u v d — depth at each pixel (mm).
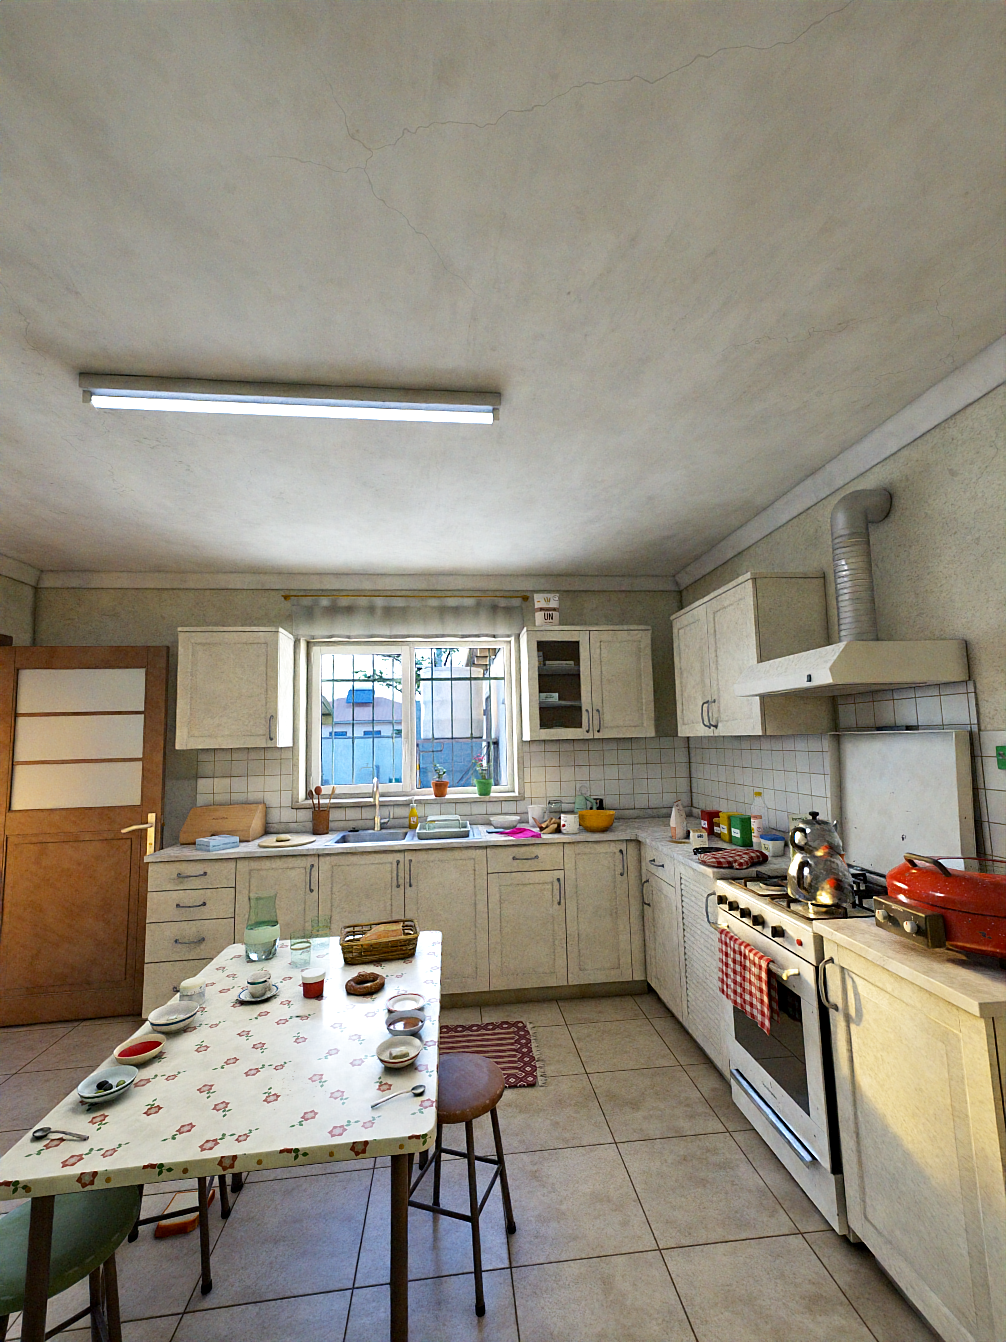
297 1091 1162
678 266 1352
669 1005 2837
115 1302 1195
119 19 885
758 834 2662
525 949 3112
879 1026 1455
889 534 2139
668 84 983
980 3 896
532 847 3167
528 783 3768
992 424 1743
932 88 1006
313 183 1135
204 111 1008
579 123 1038
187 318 1480
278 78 961
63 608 3575
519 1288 1534
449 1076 1677
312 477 2361
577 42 922
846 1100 1581
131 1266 1639
